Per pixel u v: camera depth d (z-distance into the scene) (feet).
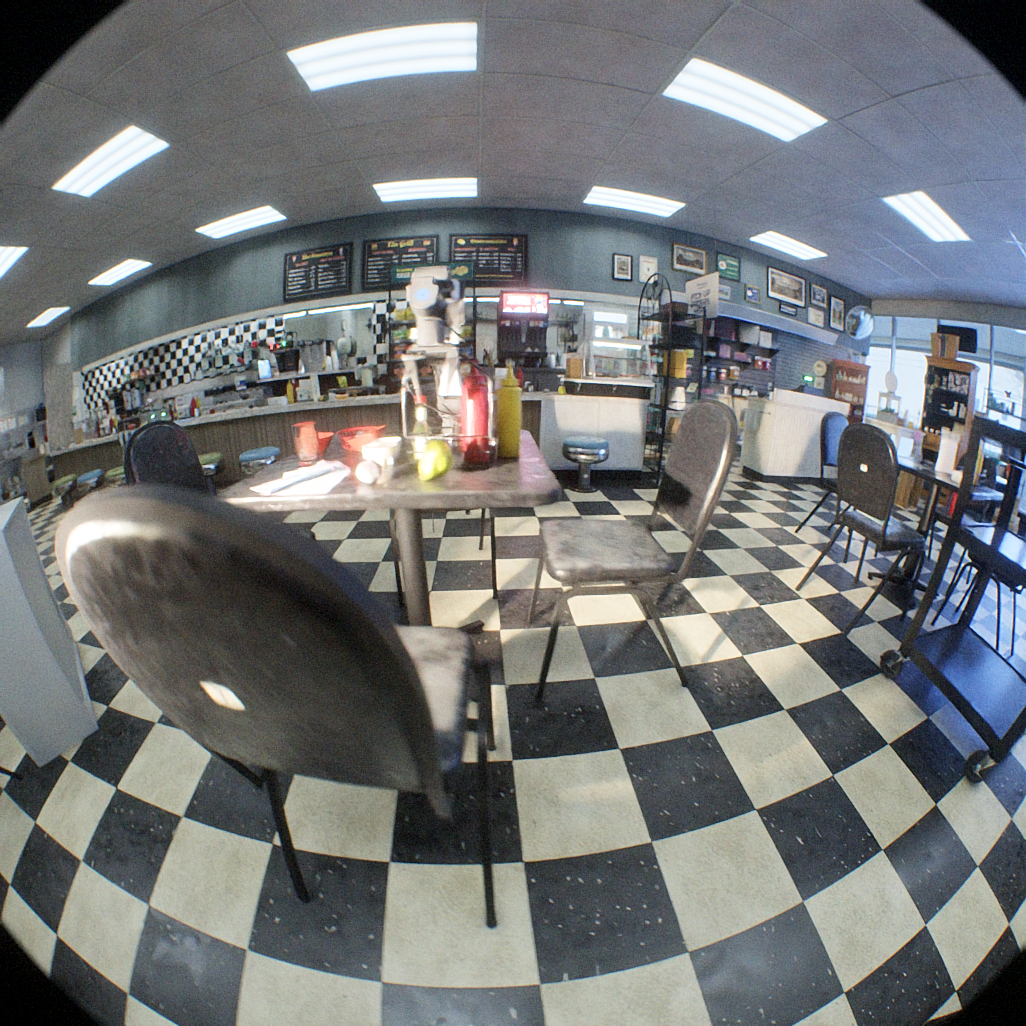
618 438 11.266
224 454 10.462
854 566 6.442
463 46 3.799
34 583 2.229
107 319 11.663
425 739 0.989
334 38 2.775
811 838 2.002
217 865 1.668
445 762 1.614
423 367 14.966
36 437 11.657
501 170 9.922
